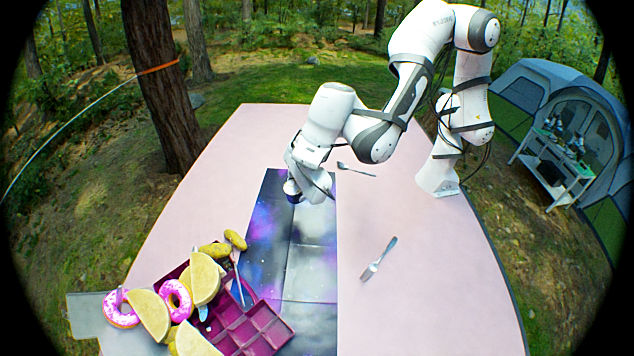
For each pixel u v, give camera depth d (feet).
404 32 1.104
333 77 16.405
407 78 1.109
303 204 2.269
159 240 1.744
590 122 4.449
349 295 1.515
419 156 3.081
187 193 2.283
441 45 1.095
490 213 5.696
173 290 1.108
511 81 10.442
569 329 1.860
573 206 5.611
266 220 2.077
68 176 5.715
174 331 0.949
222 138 3.256
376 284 1.586
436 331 1.216
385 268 1.702
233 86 14.239
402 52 1.126
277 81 15.038
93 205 5.033
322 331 1.282
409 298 1.468
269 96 12.444
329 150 1.478
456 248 1.821
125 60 23.614
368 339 1.227
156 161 7.165
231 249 1.557
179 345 0.817
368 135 1.216
